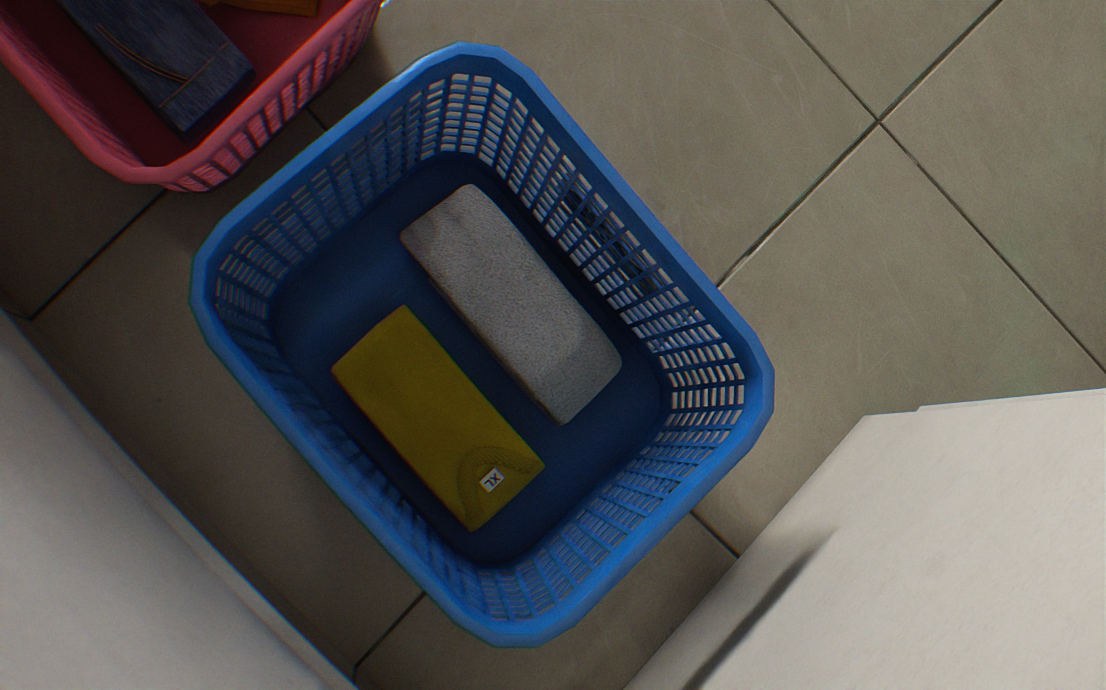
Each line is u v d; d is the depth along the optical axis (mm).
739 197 1164
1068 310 1297
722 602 1032
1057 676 568
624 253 968
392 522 817
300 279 974
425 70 837
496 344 988
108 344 897
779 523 1097
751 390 922
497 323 990
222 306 794
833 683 741
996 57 1311
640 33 1148
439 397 990
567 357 1005
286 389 836
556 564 935
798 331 1167
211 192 951
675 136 1146
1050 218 1306
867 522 933
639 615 1056
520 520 1022
